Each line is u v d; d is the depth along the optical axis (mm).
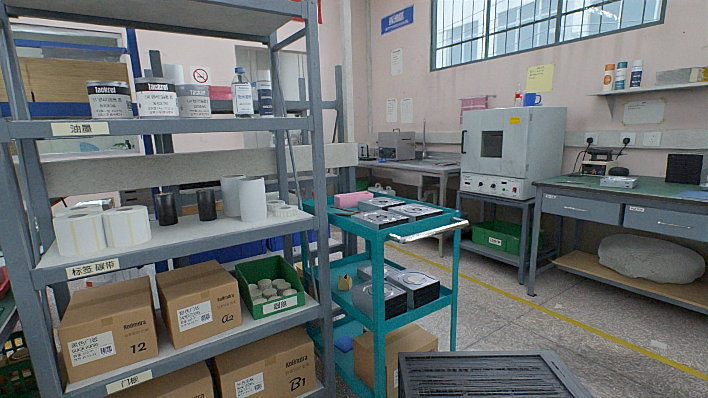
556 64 2643
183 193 1472
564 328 1941
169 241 1013
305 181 1751
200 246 1024
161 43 3264
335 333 1750
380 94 4475
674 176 1950
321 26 4138
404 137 3646
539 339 1850
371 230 1100
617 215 1818
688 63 2034
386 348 1356
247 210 1189
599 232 2551
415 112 3986
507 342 1834
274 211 1263
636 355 1700
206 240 1031
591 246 2610
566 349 1762
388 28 4168
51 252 951
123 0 964
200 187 1601
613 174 2129
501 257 2587
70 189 1147
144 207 1028
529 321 2020
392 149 3673
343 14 1637
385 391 1218
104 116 1003
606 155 2450
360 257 1821
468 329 1962
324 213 1246
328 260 1288
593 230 2583
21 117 1023
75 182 1152
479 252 2749
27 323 827
